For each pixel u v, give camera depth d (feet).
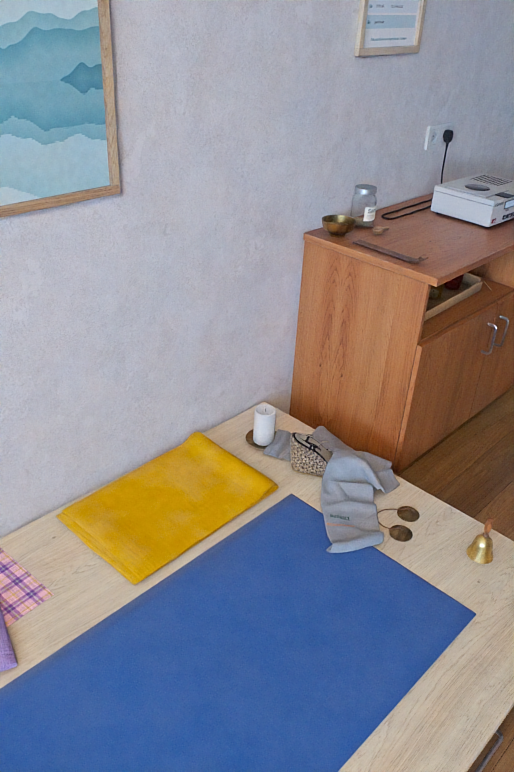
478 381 8.317
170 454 6.897
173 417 7.021
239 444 7.238
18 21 4.319
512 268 8.039
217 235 6.421
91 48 4.743
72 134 4.900
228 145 6.066
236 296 6.974
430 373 7.148
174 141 5.617
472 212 7.708
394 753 4.411
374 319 7.031
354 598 5.485
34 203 4.860
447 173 9.098
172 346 6.584
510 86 9.394
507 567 5.876
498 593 5.618
